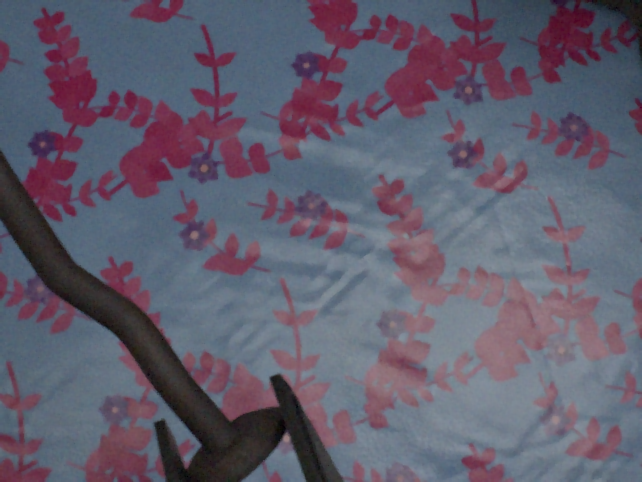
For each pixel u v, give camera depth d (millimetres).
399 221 714
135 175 718
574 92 734
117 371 692
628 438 687
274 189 717
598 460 684
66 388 689
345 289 704
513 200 718
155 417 686
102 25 739
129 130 724
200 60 735
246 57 735
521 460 684
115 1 743
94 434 684
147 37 738
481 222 715
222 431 406
